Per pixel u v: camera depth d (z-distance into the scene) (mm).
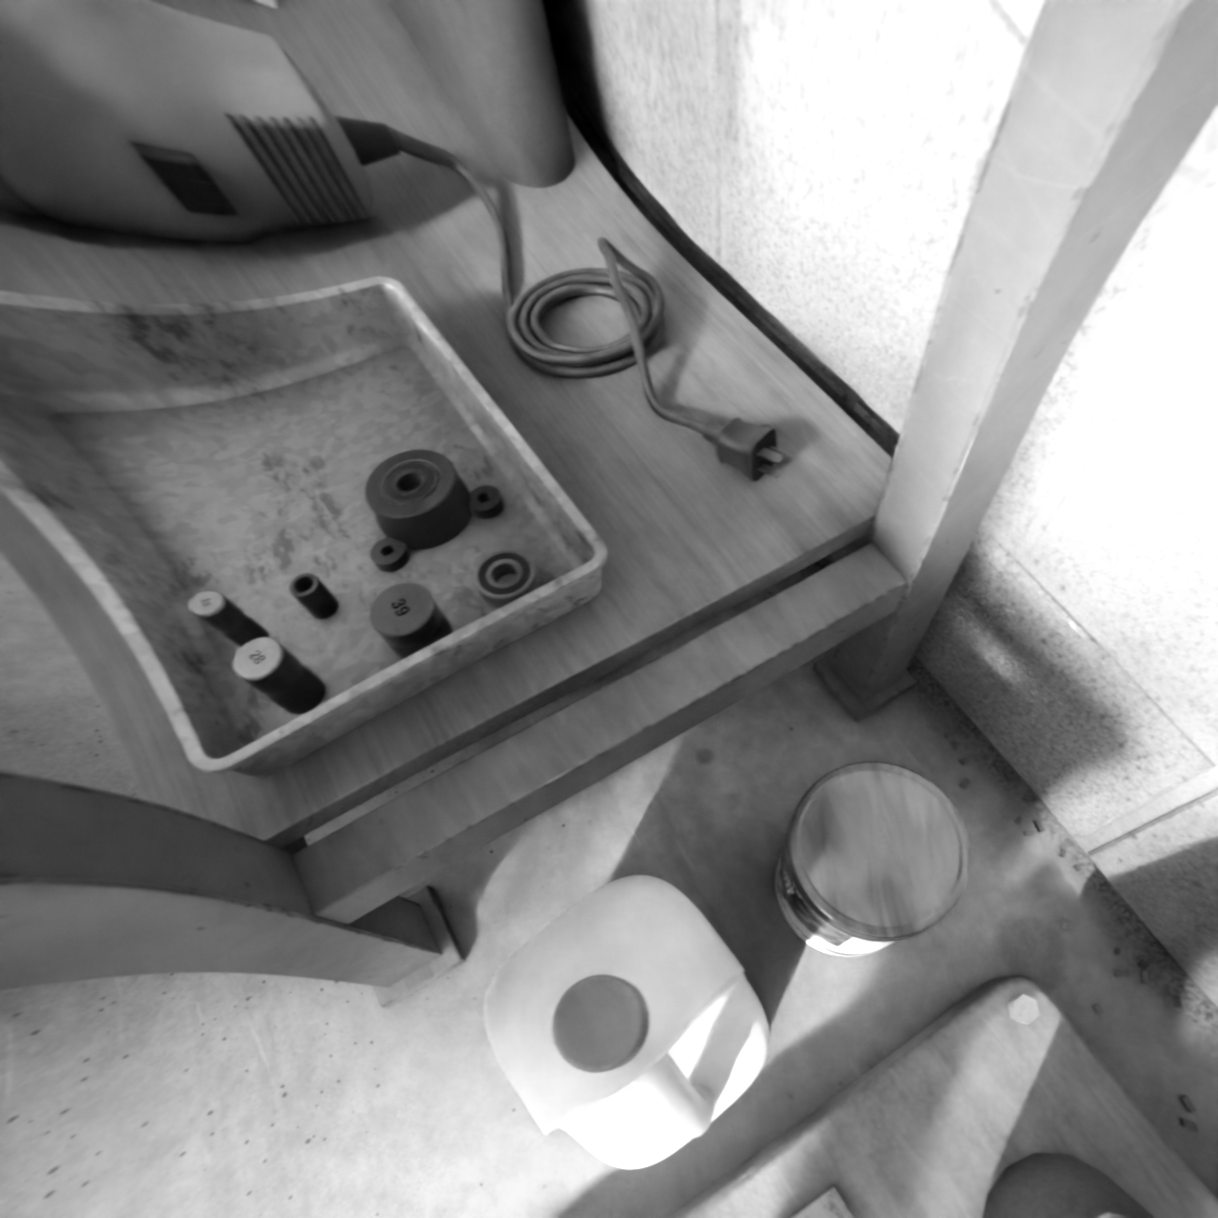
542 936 391
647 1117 409
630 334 496
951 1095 466
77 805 263
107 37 506
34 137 508
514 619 391
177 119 515
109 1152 498
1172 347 317
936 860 438
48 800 257
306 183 541
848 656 600
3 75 500
